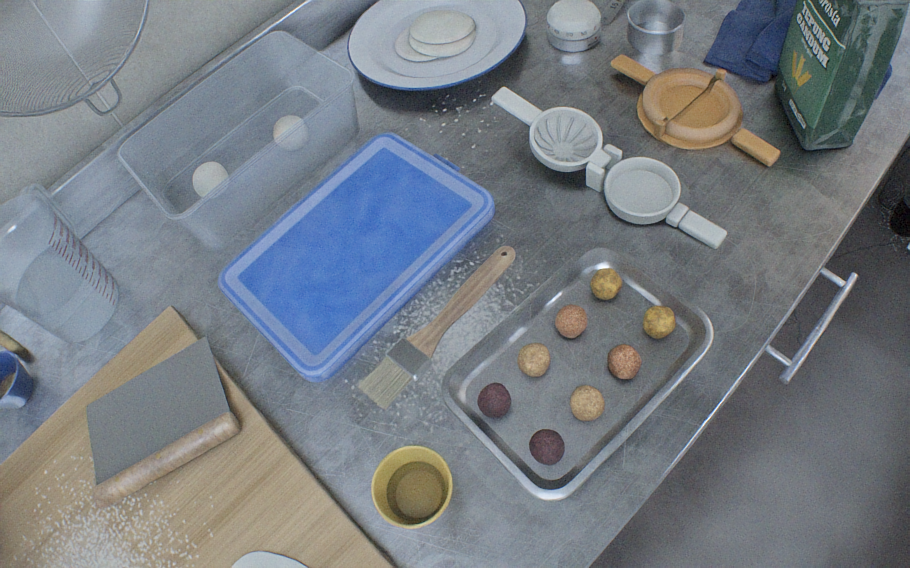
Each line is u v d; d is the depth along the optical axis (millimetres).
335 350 581
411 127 739
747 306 544
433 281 619
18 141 652
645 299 566
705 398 508
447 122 733
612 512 475
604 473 493
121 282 697
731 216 597
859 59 510
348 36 863
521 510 490
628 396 521
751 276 559
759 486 1222
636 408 512
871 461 1193
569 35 739
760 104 666
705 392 511
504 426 528
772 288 548
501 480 506
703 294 559
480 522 490
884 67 515
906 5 463
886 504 1142
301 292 628
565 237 619
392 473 501
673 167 641
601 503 481
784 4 723
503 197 659
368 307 604
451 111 742
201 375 570
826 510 1165
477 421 531
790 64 610
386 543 494
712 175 626
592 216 626
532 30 798
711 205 608
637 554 1203
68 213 716
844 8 494
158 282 686
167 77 748
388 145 715
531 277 602
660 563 1184
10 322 700
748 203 601
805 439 1250
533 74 752
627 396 521
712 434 1300
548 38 773
